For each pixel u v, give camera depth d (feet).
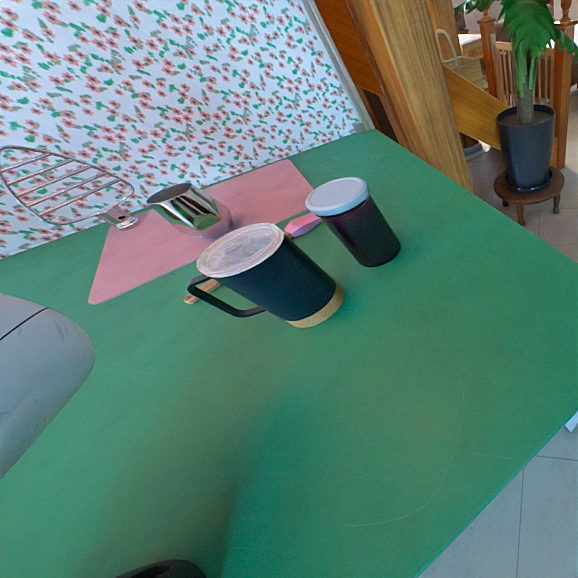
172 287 1.456
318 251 1.526
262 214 1.837
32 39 1.496
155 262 1.605
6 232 1.793
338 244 1.549
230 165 2.282
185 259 1.593
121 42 1.663
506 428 0.846
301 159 2.412
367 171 2.118
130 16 1.634
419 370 1.001
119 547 0.754
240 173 2.351
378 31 2.470
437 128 3.274
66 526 0.800
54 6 1.482
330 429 0.899
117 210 1.847
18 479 0.900
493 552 2.621
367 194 1.153
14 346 0.486
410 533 0.709
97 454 0.926
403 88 2.811
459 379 0.963
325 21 3.037
